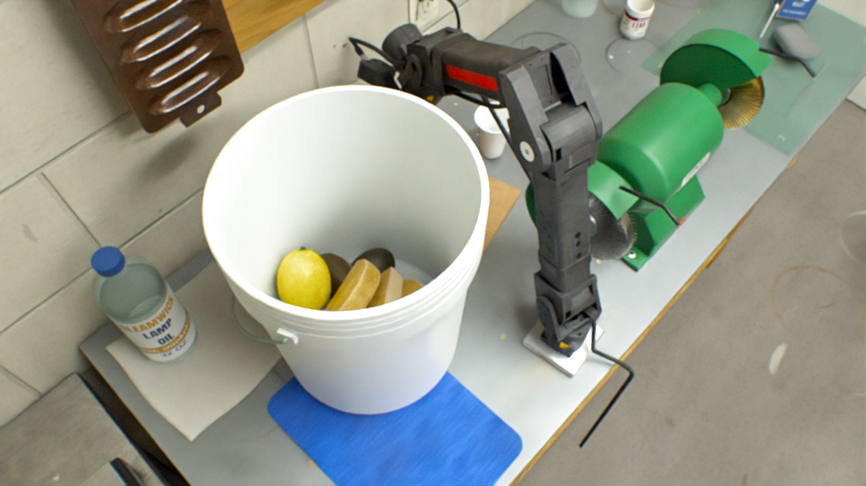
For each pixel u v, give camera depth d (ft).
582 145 2.426
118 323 2.876
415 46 2.925
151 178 3.068
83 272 3.111
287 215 2.996
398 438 3.090
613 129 3.225
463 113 4.136
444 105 4.171
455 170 2.647
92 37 2.190
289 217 3.017
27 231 2.735
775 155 3.961
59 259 2.954
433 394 3.198
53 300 3.078
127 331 2.940
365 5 3.429
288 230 3.067
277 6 2.909
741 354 6.446
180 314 3.100
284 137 2.666
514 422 3.139
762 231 7.174
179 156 3.114
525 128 2.362
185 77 2.621
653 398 6.224
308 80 3.461
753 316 6.655
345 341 2.230
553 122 2.375
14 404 3.308
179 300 3.148
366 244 3.475
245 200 2.652
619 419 6.123
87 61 2.469
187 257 3.616
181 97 2.621
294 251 3.021
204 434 3.113
